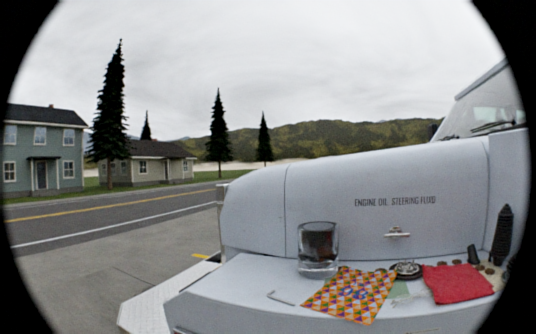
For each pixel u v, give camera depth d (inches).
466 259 20.59
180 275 45.76
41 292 57.91
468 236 22.34
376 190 27.64
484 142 22.30
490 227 20.13
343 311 17.47
